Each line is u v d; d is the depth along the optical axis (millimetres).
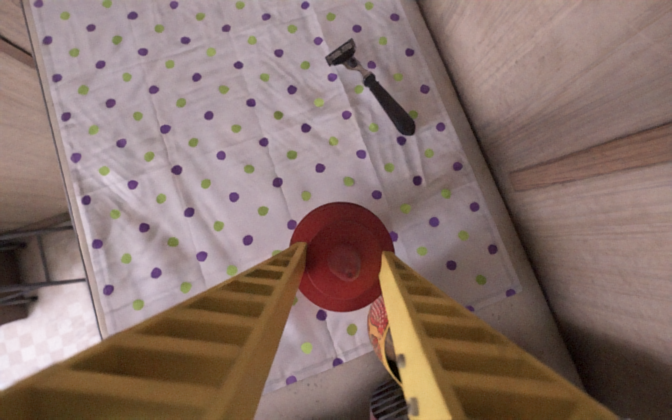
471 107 290
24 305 972
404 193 281
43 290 985
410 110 294
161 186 274
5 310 915
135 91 286
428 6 302
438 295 69
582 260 221
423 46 306
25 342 960
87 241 265
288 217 275
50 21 295
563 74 185
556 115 200
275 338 58
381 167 284
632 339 202
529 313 270
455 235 278
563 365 265
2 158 566
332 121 290
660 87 140
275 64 296
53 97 283
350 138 288
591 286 221
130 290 259
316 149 285
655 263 170
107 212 269
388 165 285
